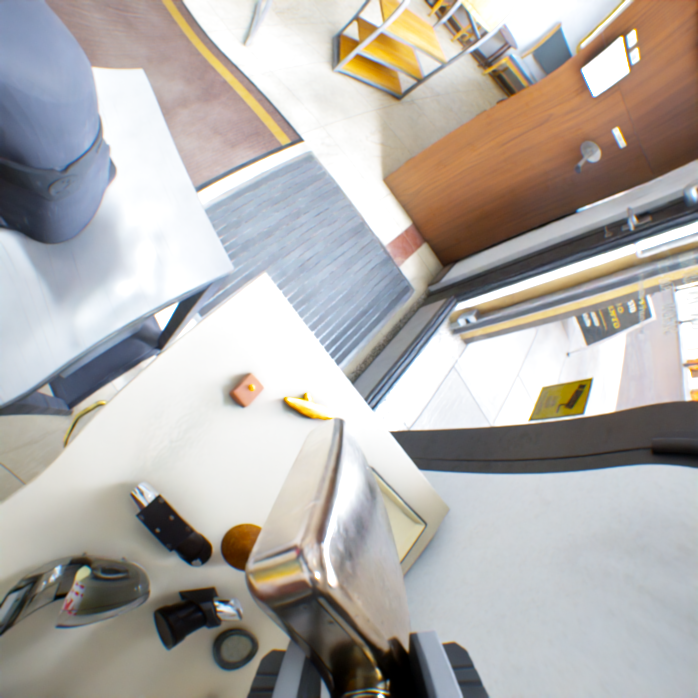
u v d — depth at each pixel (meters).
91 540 0.263
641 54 0.798
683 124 0.822
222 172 1.294
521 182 1.322
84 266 0.386
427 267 1.789
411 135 1.973
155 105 0.463
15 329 0.317
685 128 0.824
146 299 0.431
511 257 1.393
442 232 1.729
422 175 1.598
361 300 1.528
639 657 0.234
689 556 0.255
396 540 0.453
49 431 0.811
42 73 0.197
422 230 1.793
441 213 1.667
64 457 0.270
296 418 0.421
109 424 0.309
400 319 1.629
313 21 1.810
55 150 0.239
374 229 1.650
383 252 1.645
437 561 0.467
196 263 0.476
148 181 0.451
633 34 0.790
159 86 1.172
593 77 0.845
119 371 0.883
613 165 0.983
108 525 0.279
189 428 0.355
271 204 1.385
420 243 1.797
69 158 0.259
